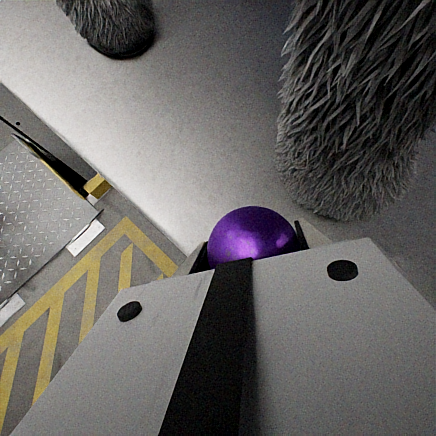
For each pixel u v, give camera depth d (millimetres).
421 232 182
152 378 52
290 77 119
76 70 261
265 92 229
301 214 195
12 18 288
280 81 231
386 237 184
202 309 61
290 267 70
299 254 75
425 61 78
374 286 56
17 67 269
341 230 188
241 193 205
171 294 76
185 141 225
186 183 213
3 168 1224
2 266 1087
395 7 71
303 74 104
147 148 227
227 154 217
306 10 95
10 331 1016
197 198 208
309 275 65
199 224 202
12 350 995
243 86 234
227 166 213
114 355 61
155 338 61
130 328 68
